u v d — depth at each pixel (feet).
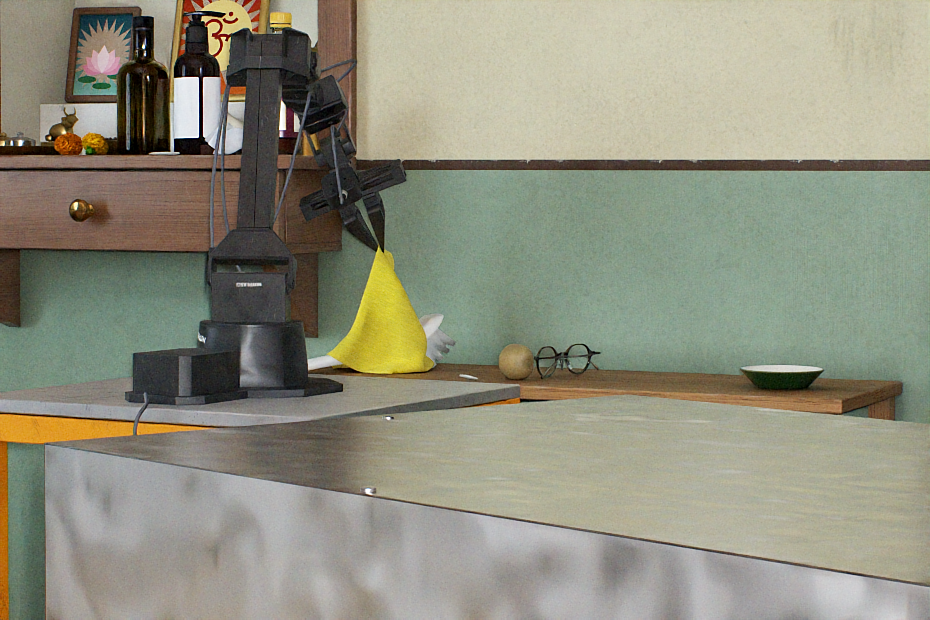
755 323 10.721
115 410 8.684
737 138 10.717
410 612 4.315
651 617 3.862
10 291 12.311
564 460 4.931
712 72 10.752
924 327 10.397
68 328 12.280
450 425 5.617
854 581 3.545
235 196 11.110
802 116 10.585
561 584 4.017
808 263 10.604
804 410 9.637
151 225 11.311
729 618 3.735
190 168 11.170
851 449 5.148
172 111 12.392
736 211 10.733
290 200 11.102
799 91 10.585
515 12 11.144
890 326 10.461
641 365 10.961
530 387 10.142
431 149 11.361
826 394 9.790
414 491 4.438
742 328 10.748
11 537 12.493
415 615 4.305
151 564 4.934
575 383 10.272
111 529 5.042
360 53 11.496
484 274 11.273
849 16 10.474
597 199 11.014
